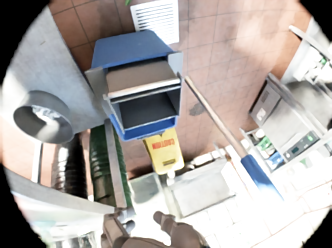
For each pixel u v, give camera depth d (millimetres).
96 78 553
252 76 1567
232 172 2801
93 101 892
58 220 344
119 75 553
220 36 1064
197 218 2411
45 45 564
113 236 122
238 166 2859
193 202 2550
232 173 2790
